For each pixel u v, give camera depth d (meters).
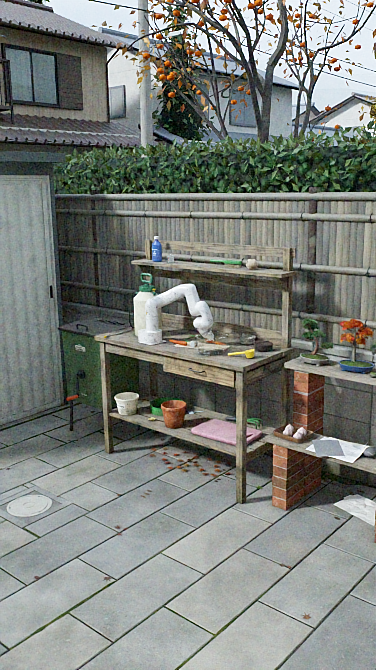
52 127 15.954
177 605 2.800
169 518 3.538
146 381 5.030
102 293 5.222
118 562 3.130
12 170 4.707
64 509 3.657
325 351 3.894
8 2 18.476
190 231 4.479
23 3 18.923
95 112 17.947
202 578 2.991
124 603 2.820
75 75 17.141
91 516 3.574
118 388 4.582
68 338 4.610
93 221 5.114
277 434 3.573
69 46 16.963
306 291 3.952
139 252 4.833
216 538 3.330
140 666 2.446
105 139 16.376
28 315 5.018
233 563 3.106
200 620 2.700
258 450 3.759
